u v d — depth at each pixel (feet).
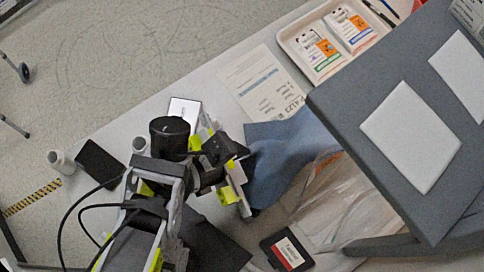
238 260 2.037
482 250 0.728
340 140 1.095
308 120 2.229
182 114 2.648
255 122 2.659
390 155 1.024
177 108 2.672
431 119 1.080
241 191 1.874
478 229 0.672
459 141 1.033
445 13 1.313
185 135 1.607
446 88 1.142
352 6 3.184
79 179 2.397
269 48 2.987
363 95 1.136
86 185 2.377
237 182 1.894
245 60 2.927
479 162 0.989
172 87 2.806
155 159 1.524
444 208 0.921
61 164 2.230
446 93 1.132
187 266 1.803
